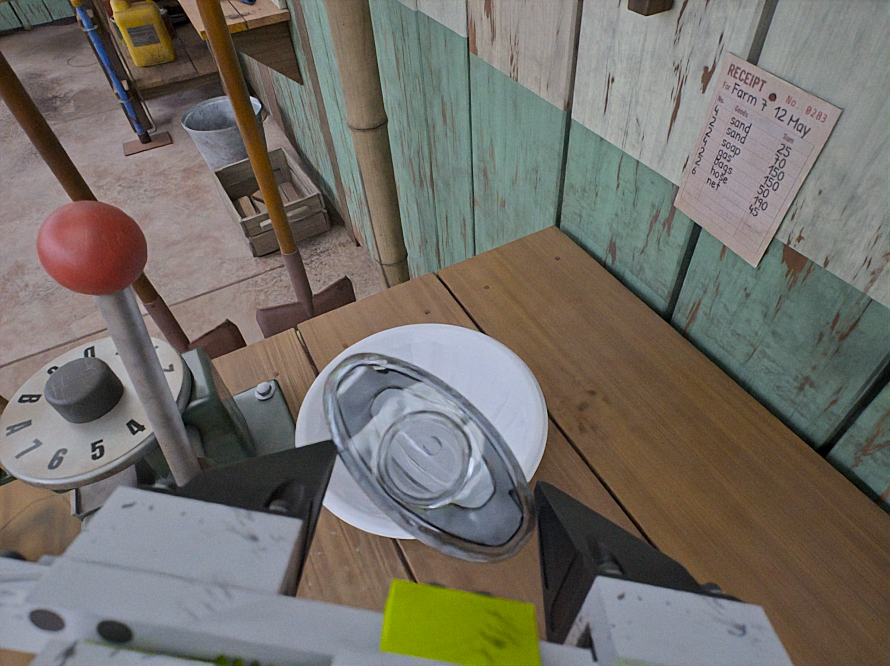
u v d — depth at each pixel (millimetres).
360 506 360
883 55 303
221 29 791
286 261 1155
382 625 109
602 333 530
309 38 1380
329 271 1798
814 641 345
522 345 526
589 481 428
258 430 463
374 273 1776
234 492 138
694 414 462
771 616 356
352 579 389
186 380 365
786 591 366
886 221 334
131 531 116
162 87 2520
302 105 1776
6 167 2423
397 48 905
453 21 708
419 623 100
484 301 571
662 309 554
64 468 322
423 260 1229
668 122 455
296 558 133
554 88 574
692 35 404
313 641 103
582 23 501
